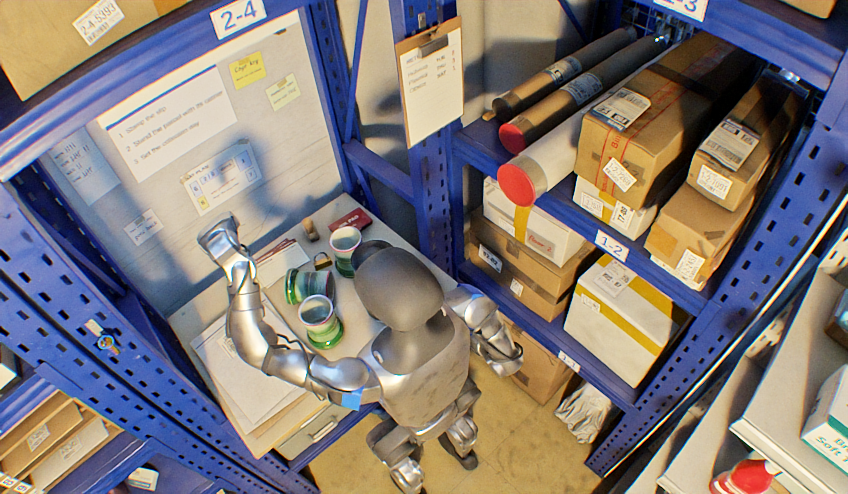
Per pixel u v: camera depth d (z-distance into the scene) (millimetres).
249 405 1078
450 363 902
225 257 798
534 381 1808
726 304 799
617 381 1310
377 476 1792
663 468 1202
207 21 559
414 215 2002
